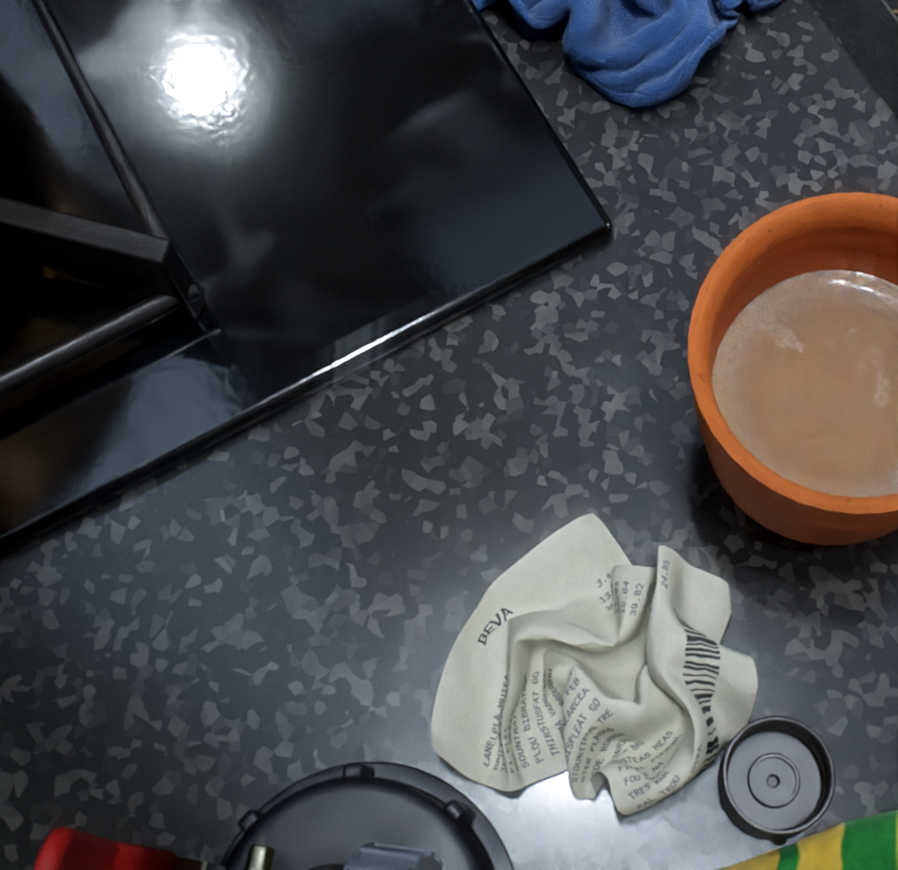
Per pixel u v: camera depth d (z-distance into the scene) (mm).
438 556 432
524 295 461
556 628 407
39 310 451
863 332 405
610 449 443
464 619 425
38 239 421
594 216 461
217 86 478
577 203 463
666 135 480
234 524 435
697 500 438
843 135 480
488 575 430
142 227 460
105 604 427
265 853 344
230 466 441
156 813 407
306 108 475
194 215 462
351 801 384
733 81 487
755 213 471
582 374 451
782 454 393
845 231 391
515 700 406
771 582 429
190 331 448
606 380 451
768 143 479
